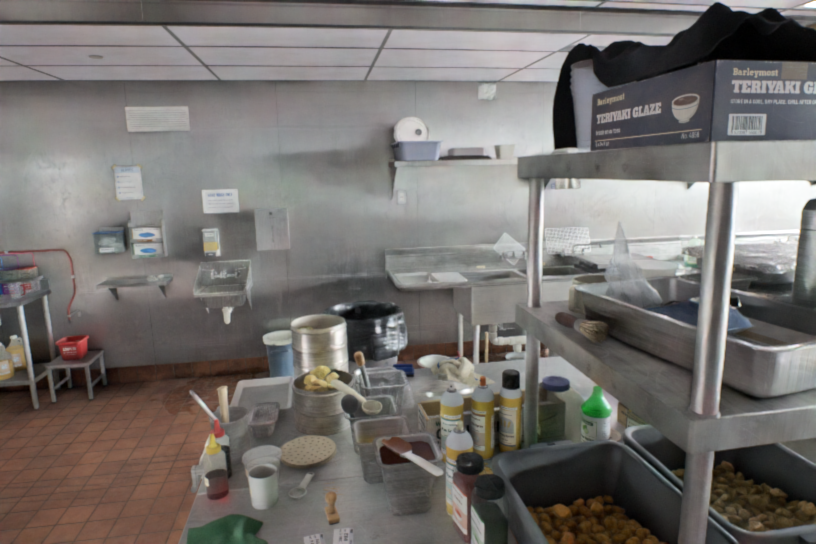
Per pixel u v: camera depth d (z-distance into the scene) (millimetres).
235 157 4561
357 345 3712
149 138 4418
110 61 3593
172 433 3786
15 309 4477
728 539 1042
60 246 4450
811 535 1051
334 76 4399
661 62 905
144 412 4133
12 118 4218
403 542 1311
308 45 3311
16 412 4168
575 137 1325
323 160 4690
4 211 4329
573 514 1377
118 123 4358
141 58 3534
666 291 1379
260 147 4581
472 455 1317
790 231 5630
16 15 2623
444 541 1311
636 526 1278
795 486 1322
